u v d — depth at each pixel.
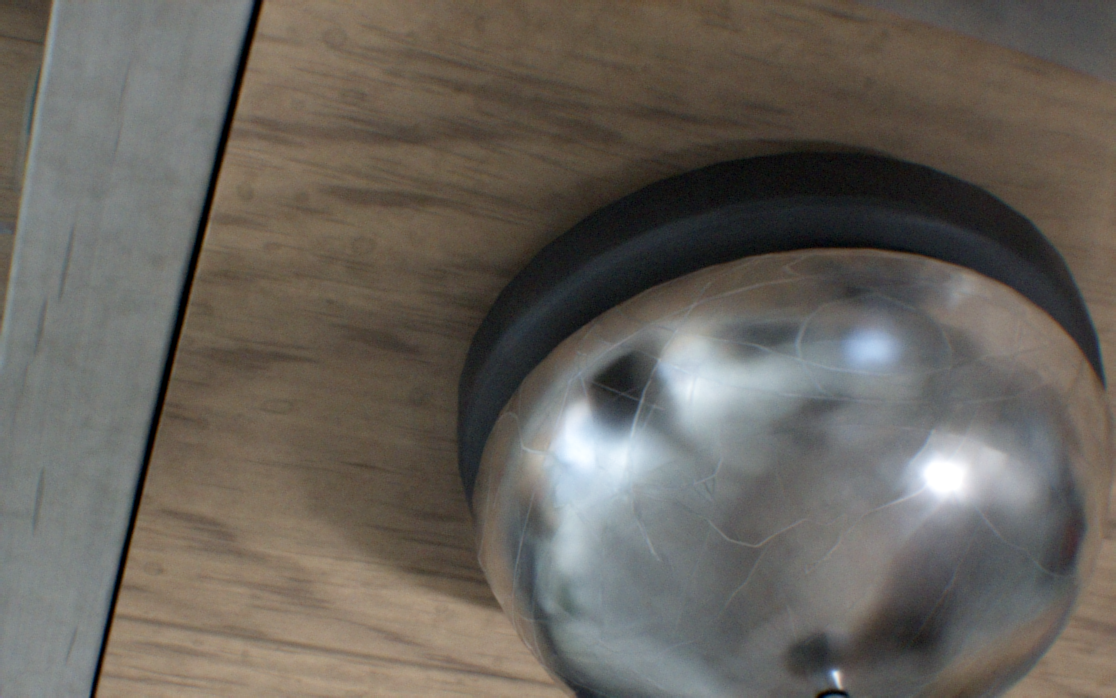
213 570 0.273
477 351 0.230
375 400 0.249
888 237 0.209
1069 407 0.207
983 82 0.212
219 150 0.231
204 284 0.233
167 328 0.239
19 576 0.274
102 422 0.251
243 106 0.214
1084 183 0.223
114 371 0.244
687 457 0.200
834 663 0.206
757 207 0.208
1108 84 0.212
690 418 0.200
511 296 0.225
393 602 0.279
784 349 0.198
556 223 0.227
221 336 0.240
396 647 0.287
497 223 0.227
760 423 0.197
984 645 0.210
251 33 0.213
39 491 0.261
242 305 0.236
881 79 0.212
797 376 0.197
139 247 0.229
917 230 0.209
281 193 0.223
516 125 0.216
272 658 0.289
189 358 0.243
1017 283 0.214
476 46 0.208
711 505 0.200
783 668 0.207
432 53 0.209
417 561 0.272
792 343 0.198
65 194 0.223
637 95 0.213
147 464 0.262
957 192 0.213
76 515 0.264
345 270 0.232
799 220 0.208
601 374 0.207
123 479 0.259
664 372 0.202
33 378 0.245
